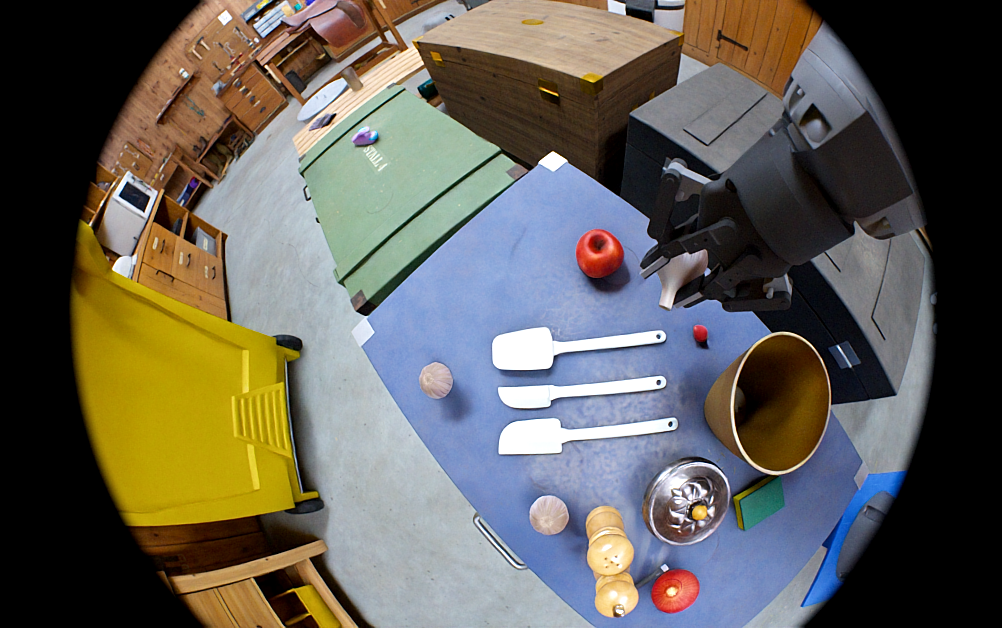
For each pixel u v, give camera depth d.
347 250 0.751
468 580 0.865
